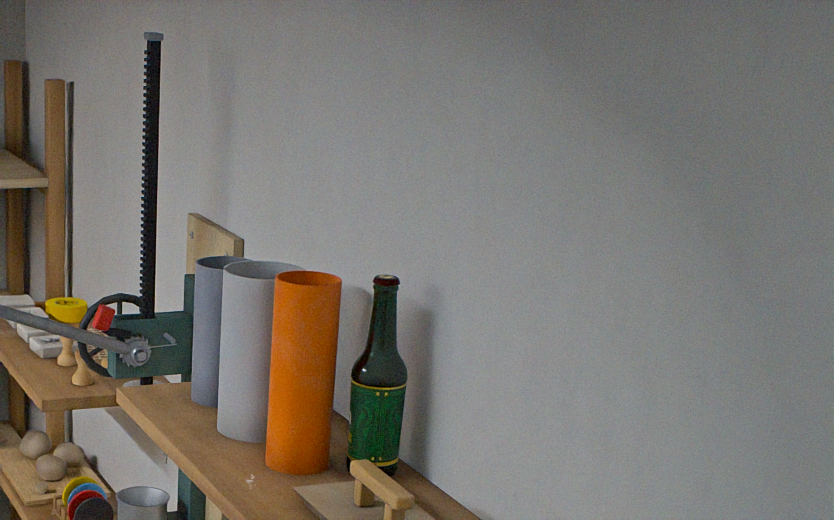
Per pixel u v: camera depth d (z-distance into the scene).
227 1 2.123
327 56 1.835
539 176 1.426
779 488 1.156
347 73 1.789
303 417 1.671
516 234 1.476
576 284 1.388
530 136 1.433
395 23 1.663
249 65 2.072
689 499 1.263
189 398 1.942
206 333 1.880
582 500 1.416
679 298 1.248
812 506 1.123
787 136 1.106
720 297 1.198
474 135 1.530
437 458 1.679
